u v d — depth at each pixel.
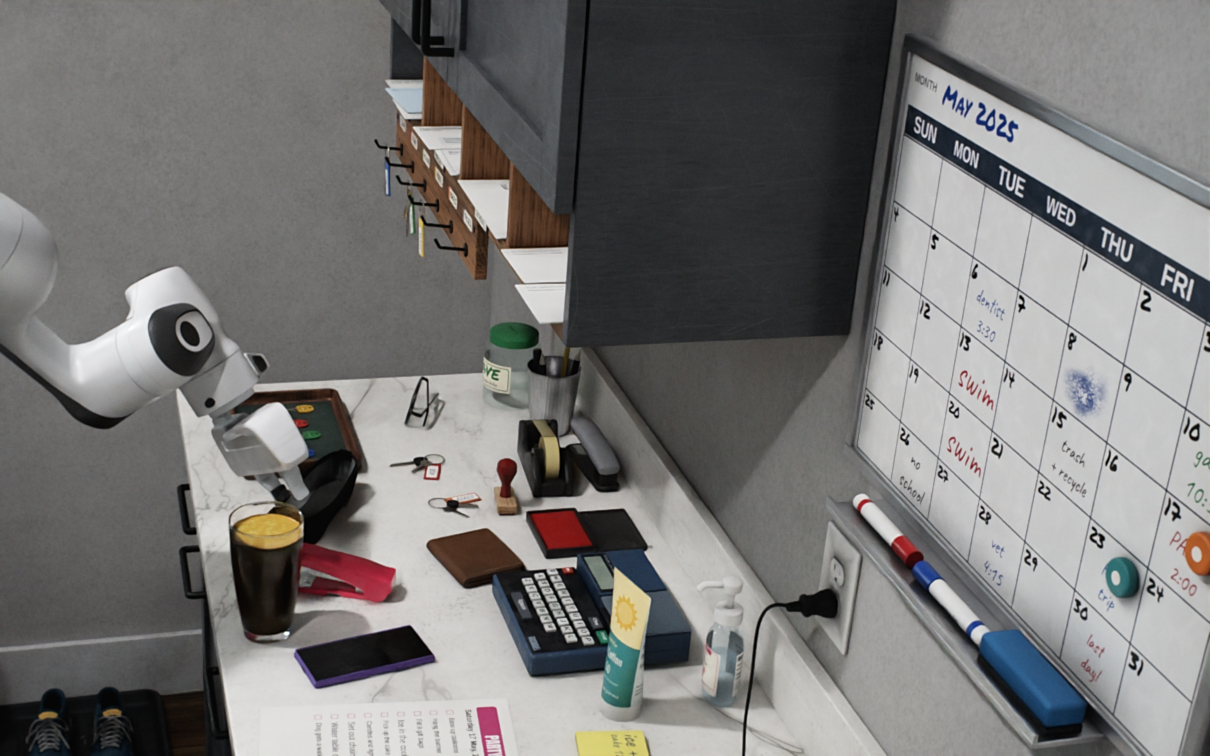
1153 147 1.247
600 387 2.559
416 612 2.091
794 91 1.625
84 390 1.936
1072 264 1.334
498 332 2.636
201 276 3.118
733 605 1.927
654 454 2.329
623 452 2.465
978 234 1.471
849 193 1.689
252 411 2.563
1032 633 1.420
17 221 1.737
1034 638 1.416
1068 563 1.361
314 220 3.137
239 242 3.112
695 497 2.214
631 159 1.605
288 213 3.117
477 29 1.908
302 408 2.580
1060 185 1.344
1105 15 1.296
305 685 1.930
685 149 1.617
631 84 1.574
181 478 3.273
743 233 1.673
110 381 1.929
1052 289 1.363
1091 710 1.332
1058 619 1.380
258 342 3.204
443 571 2.187
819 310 1.736
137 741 3.280
